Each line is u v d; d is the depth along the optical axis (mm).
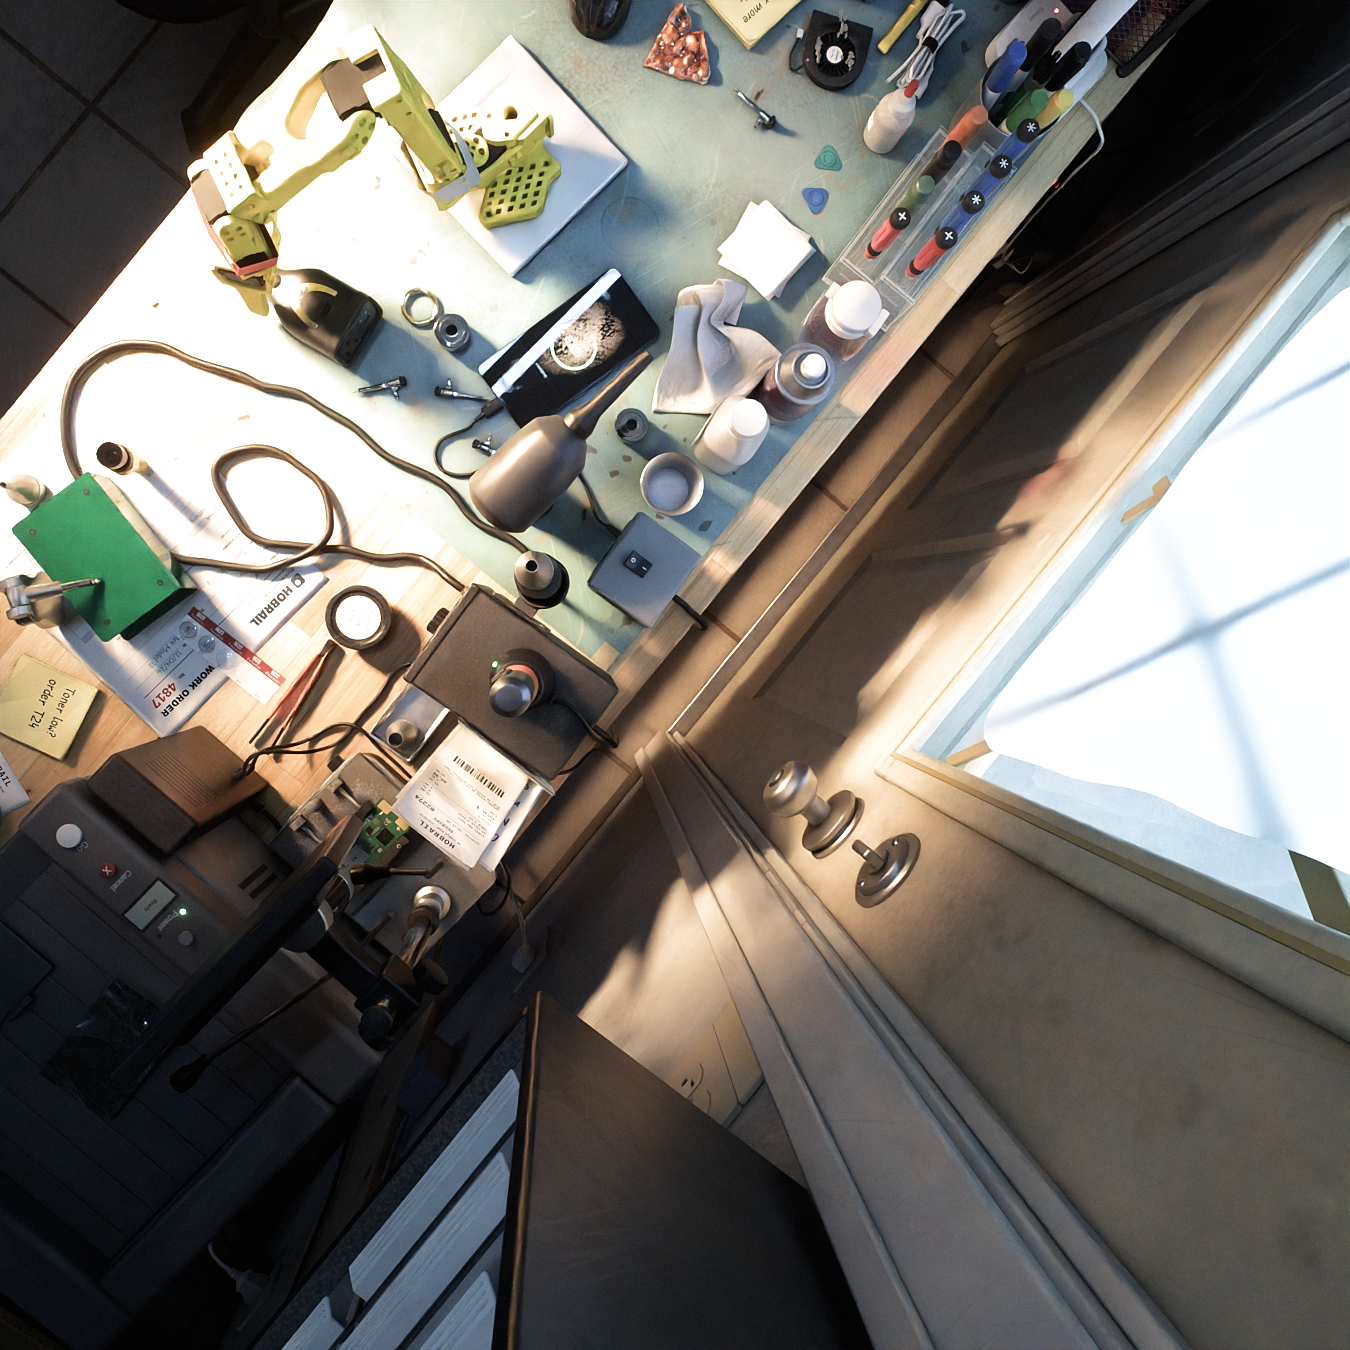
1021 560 959
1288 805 451
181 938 770
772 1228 421
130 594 888
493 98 854
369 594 932
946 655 953
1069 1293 337
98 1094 799
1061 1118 436
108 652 937
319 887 582
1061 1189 410
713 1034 712
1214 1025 402
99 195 1663
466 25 925
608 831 1606
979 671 847
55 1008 797
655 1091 463
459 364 944
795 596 1796
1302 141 1043
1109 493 850
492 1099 418
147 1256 785
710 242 956
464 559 958
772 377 880
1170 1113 391
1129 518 837
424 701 960
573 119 927
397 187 929
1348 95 973
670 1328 302
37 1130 802
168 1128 809
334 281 888
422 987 714
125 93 1657
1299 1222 322
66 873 791
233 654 945
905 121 910
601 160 932
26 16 1637
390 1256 411
